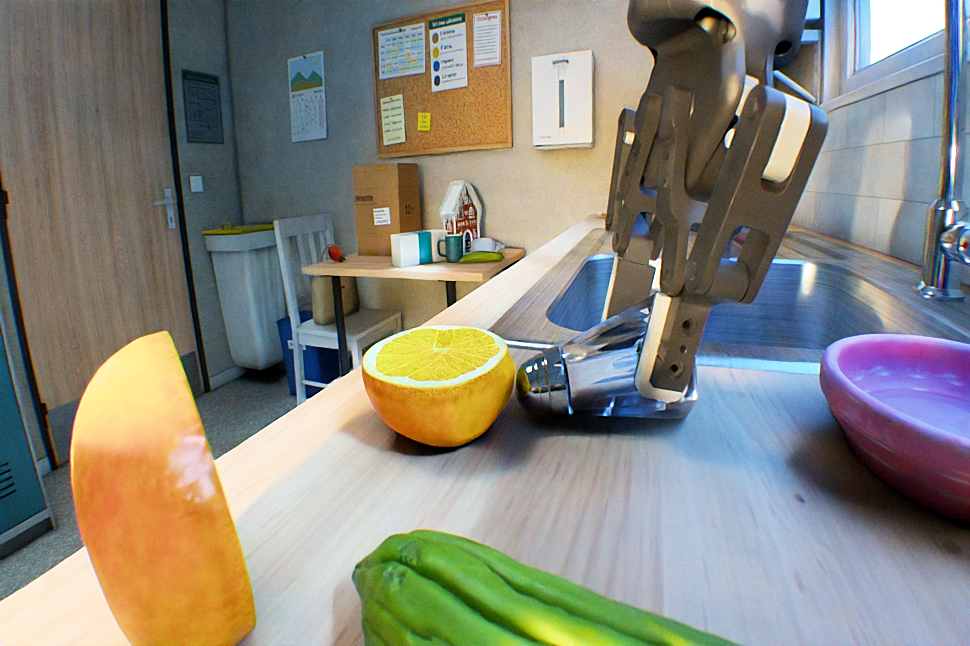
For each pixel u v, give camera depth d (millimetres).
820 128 112
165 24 2172
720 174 131
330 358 2536
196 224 2479
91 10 1777
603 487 157
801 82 983
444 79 2085
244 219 2800
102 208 1939
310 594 115
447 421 169
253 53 2522
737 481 153
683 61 167
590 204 1955
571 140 1814
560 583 76
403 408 169
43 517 1306
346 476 169
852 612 95
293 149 2532
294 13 2356
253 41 2506
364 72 2257
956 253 312
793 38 138
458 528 141
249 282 2418
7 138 1478
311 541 135
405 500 155
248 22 2495
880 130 603
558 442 187
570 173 1963
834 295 514
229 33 2570
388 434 198
